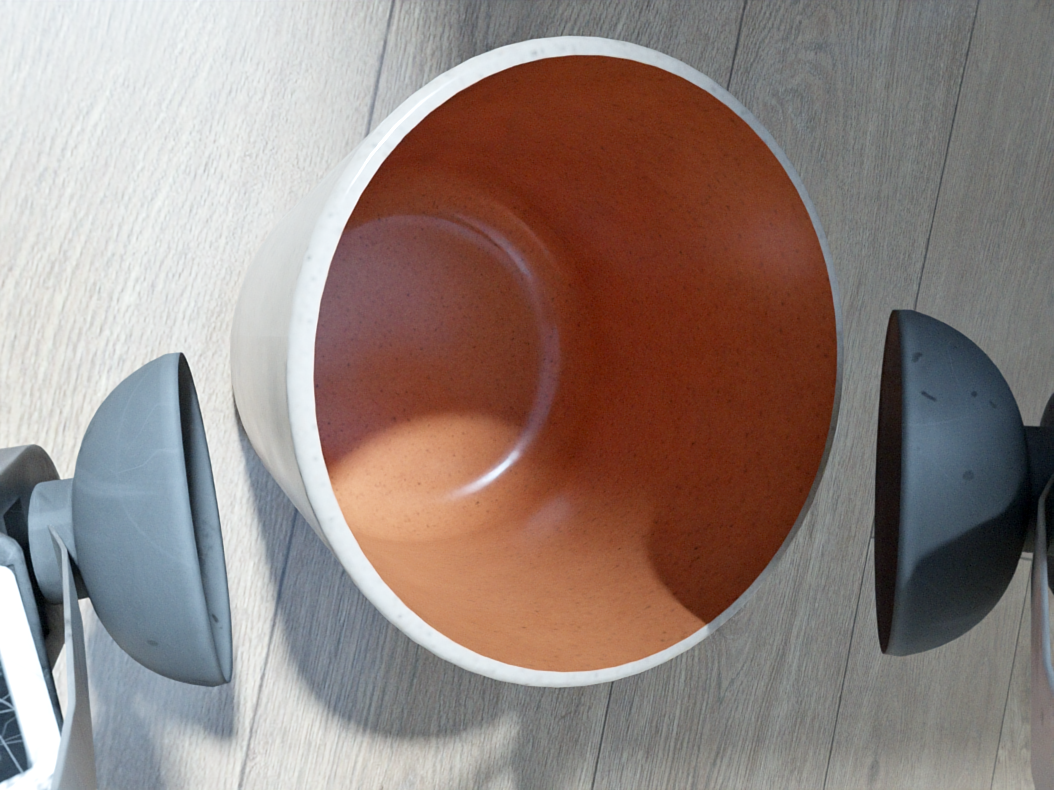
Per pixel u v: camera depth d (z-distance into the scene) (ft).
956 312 0.796
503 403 0.559
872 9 0.703
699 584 0.354
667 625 0.334
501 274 0.550
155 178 0.447
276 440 0.285
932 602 0.231
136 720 0.467
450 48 0.522
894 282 0.749
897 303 0.753
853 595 0.759
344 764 0.530
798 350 0.369
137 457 0.235
